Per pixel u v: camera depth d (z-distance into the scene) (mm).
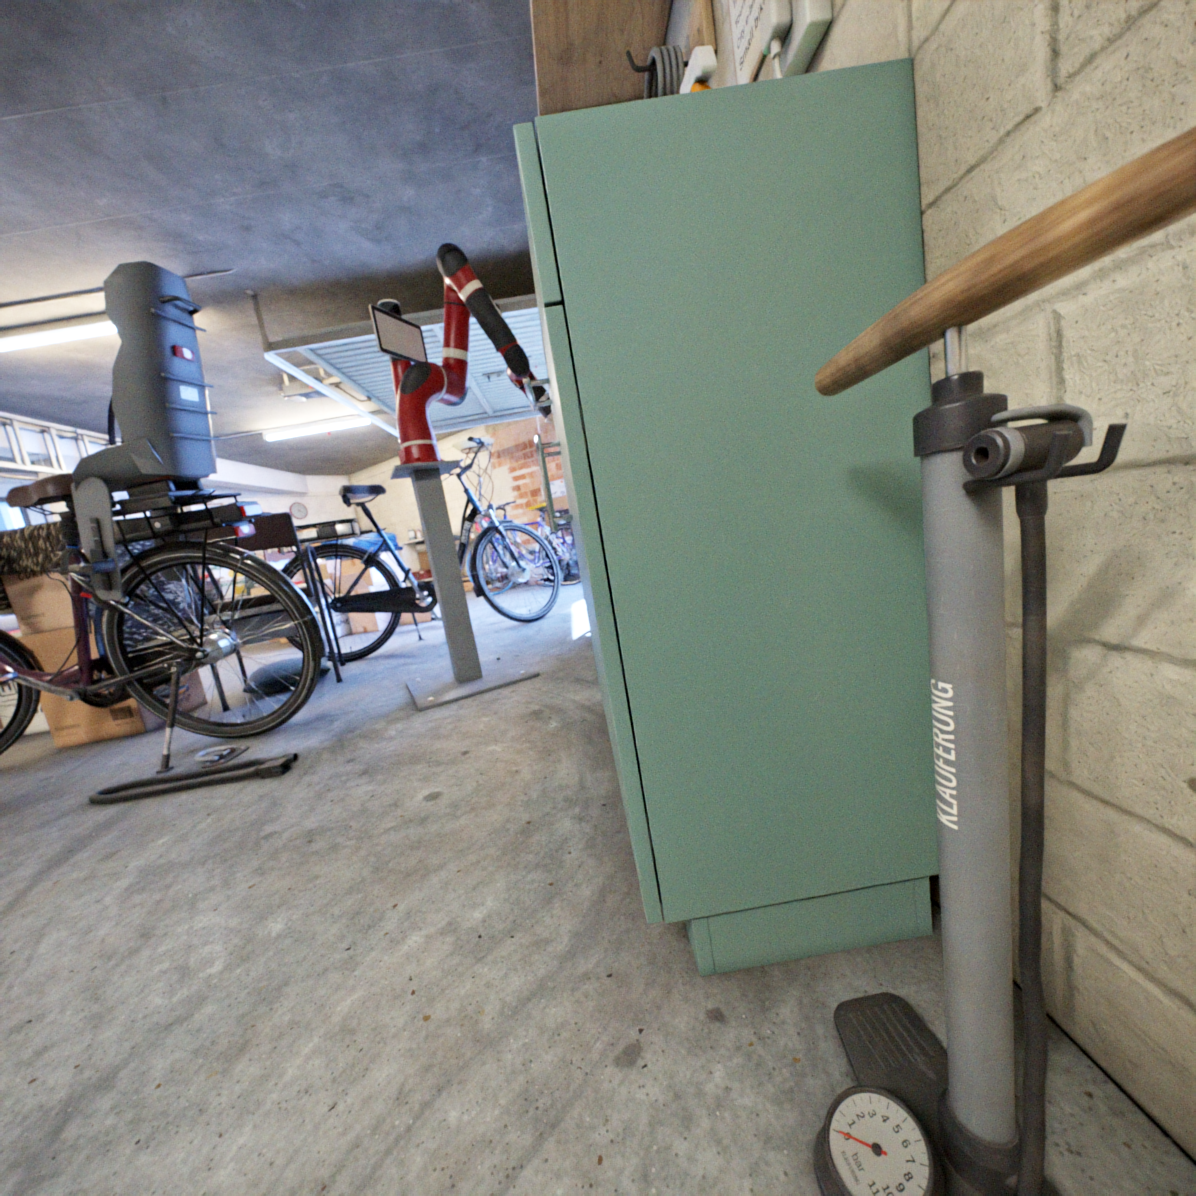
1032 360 363
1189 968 328
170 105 1714
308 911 773
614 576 475
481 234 2695
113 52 1523
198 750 1703
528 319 3332
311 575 2327
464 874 798
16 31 1428
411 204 2381
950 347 272
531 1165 410
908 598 490
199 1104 505
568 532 5773
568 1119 438
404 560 7798
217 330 3208
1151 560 310
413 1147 436
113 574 1455
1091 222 192
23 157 1811
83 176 1931
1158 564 306
